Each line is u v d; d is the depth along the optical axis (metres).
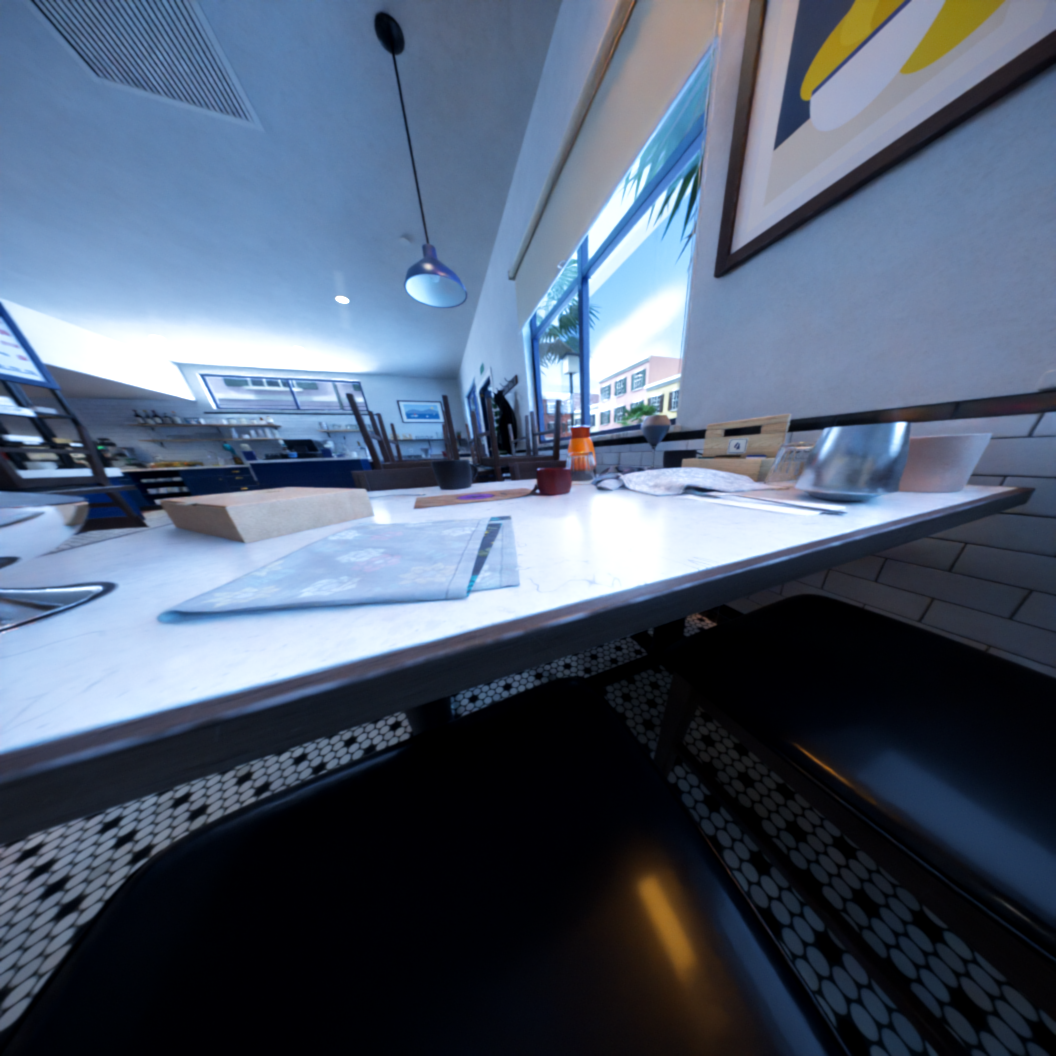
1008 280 0.395
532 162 1.466
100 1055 0.139
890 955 0.342
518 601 0.139
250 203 1.796
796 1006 0.146
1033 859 0.192
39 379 2.714
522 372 2.260
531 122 1.397
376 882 0.193
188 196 1.733
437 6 1.046
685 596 0.150
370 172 1.635
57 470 2.860
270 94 1.274
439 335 3.828
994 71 0.364
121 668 0.103
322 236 2.080
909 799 0.226
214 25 1.068
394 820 0.226
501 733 0.294
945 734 0.274
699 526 0.258
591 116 1.015
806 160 0.543
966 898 0.181
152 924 0.180
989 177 0.392
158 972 0.162
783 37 0.537
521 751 0.274
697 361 0.852
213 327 3.352
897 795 0.229
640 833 0.212
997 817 0.213
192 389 4.612
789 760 0.264
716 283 0.755
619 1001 0.148
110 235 1.993
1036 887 0.180
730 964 0.158
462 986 0.154
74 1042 0.143
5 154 1.466
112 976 0.162
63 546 2.473
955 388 0.453
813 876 0.407
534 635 0.118
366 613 0.134
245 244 2.124
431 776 0.257
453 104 1.337
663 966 0.157
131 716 0.083
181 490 4.653
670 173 0.877
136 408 4.455
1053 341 0.376
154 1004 0.152
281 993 0.154
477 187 1.753
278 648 0.111
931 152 0.429
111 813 0.518
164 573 0.197
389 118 1.381
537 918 0.175
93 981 0.161
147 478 4.498
